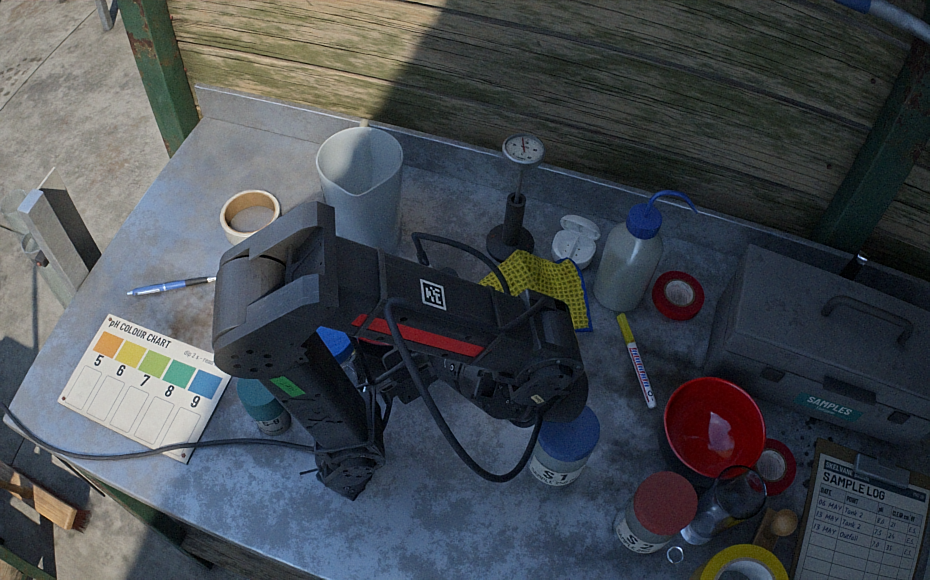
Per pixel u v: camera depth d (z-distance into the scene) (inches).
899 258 38.79
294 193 41.71
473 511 31.05
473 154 40.53
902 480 30.84
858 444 32.82
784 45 31.23
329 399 23.29
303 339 18.60
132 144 93.77
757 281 32.36
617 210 40.25
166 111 47.53
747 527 30.51
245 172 42.66
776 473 32.04
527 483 31.87
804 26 29.92
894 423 31.23
